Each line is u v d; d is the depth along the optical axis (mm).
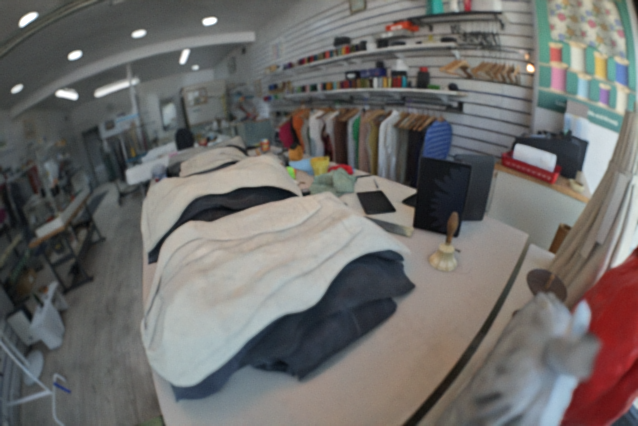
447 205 693
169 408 293
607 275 253
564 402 109
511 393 143
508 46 1141
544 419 103
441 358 387
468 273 580
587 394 147
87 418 575
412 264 636
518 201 855
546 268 579
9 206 1167
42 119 2338
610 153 766
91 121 4639
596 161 876
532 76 1105
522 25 954
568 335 129
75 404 607
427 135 1567
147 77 4909
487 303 483
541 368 143
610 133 721
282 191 926
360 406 326
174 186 786
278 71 3310
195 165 1122
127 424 677
